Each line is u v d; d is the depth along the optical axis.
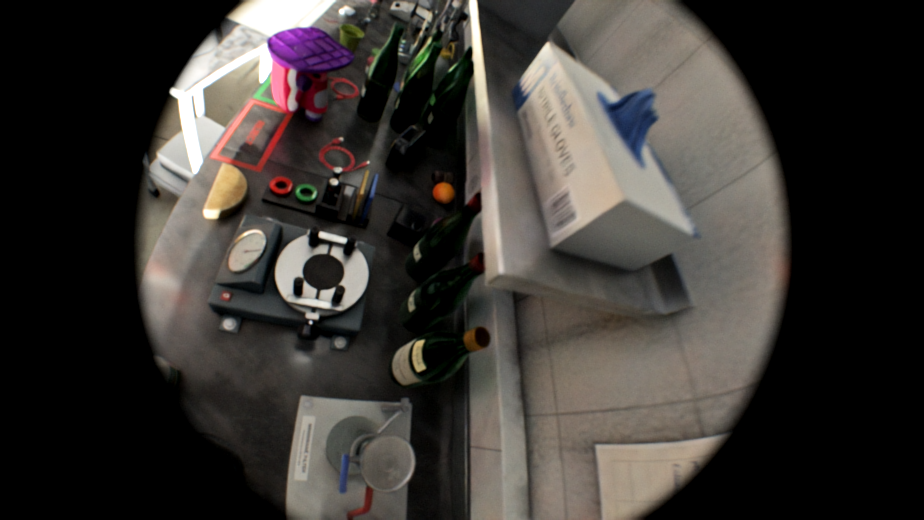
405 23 1.422
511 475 0.392
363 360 0.585
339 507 0.429
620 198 0.193
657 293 0.305
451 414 0.617
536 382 0.455
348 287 0.565
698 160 0.309
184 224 0.523
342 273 0.571
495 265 0.214
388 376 0.593
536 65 0.323
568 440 0.369
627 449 0.290
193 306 0.472
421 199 0.877
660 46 0.385
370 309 0.643
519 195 0.261
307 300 0.501
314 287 0.531
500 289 0.554
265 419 0.452
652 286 0.306
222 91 1.686
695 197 0.305
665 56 0.374
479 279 0.603
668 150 0.348
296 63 0.606
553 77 0.289
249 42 0.878
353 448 0.388
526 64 0.458
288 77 0.635
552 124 0.276
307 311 0.507
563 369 0.415
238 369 0.467
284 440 0.450
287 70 0.616
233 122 0.684
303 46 0.645
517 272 0.212
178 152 1.087
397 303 0.681
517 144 0.305
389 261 0.724
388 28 1.309
